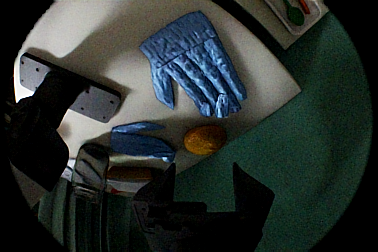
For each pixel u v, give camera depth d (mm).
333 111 179
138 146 310
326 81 200
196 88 221
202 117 275
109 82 207
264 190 125
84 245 418
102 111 234
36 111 110
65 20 123
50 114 149
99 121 250
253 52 187
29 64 142
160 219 107
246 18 477
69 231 393
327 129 181
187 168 419
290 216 173
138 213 124
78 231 430
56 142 131
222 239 99
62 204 439
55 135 133
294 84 227
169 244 107
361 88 135
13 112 92
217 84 213
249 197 126
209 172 358
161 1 133
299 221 156
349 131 146
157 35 160
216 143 277
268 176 240
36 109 112
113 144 307
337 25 176
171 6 139
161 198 136
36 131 99
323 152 176
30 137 91
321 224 123
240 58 194
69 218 440
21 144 82
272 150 256
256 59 195
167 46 170
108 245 439
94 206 581
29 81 163
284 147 238
